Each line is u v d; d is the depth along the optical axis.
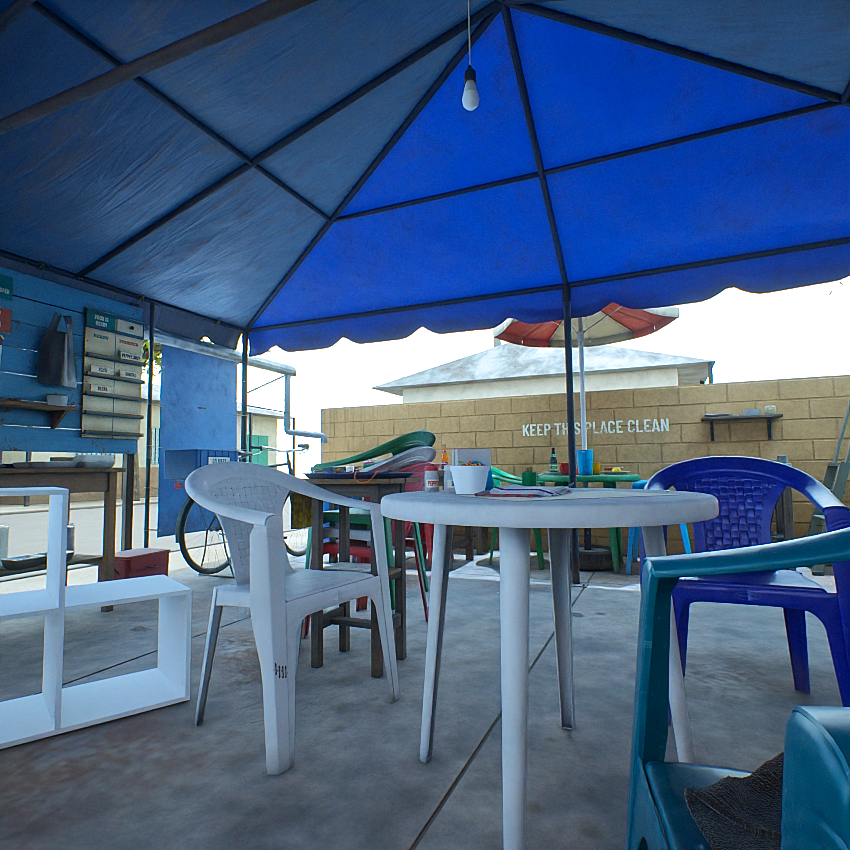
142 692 1.888
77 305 3.515
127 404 3.800
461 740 1.573
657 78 2.603
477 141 3.031
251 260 3.835
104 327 3.665
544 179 3.130
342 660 2.245
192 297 4.109
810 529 4.159
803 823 0.260
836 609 1.532
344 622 2.229
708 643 2.399
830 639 1.526
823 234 3.164
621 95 2.680
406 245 3.718
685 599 1.685
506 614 1.118
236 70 2.370
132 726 1.681
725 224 3.153
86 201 2.829
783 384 4.345
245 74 2.398
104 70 2.251
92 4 2.001
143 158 2.705
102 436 3.619
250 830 1.189
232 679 2.053
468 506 1.063
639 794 0.660
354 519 2.573
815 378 4.266
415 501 1.163
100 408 3.615
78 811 1.260
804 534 4.224
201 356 4.437
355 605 3.149
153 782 1.376
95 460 3.049
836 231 3.134
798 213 3.020
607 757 1.470
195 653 2.350
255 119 2.689
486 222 3.465
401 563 2.265
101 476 3.075
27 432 3.205
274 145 2.897
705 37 2.364
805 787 0.261
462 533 5.337
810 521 4.215
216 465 1.892
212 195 3.157
